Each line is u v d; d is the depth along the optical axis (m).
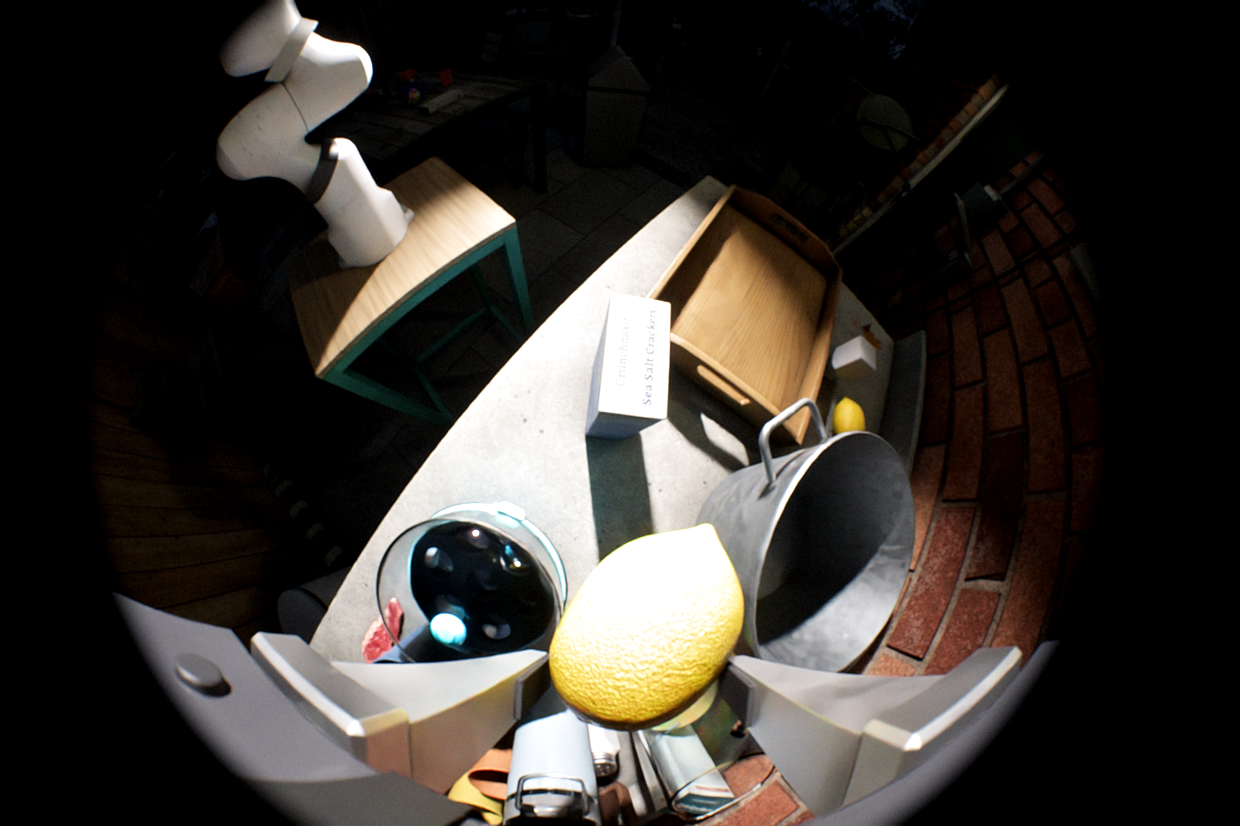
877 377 0.449
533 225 1.511
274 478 0.936
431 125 0.737
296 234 1.370
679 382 0.394
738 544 0.224
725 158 1.918
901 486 0.217
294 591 0.487
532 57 0.997
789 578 0.338
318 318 0.397
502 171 1.609
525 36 1.633
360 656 0.252
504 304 1.383
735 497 0.283
